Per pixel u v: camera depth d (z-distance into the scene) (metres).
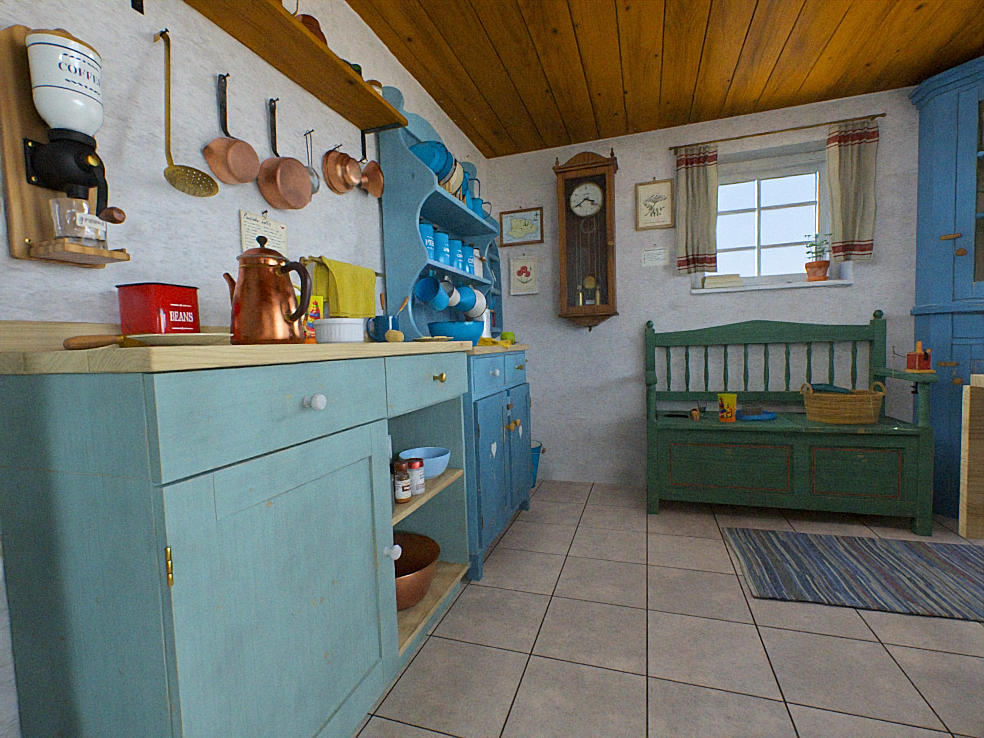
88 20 0.808
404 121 1.534
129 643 0.611
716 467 2.127
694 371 2.540
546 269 2.762
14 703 0.702
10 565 0.686
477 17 1.600
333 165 1.380
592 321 2.583
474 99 2.133
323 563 0.864
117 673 0.624
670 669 1.180
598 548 1.879
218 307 1.046
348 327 0.980
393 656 1.079
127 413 0.582
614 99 2.177
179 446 0.594
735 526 2.047
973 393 1.056
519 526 2.133
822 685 1.109
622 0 1.542
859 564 1.663
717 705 1.060
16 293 0.711
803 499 2.015
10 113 0.692
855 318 2.288
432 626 1.397
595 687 1.128
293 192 1.179
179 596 0.591
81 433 0.613
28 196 0.711
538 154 2.731
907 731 0.974
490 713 1.060
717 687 1.114
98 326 0.800
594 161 2.463
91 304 0.807
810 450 2.002
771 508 2.243
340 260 1.468
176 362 0.573
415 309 1.876
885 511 1.922
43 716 0.686
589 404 2.737
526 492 2.224
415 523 1.630
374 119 1.507
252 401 0.704
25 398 0.646
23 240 0.705
